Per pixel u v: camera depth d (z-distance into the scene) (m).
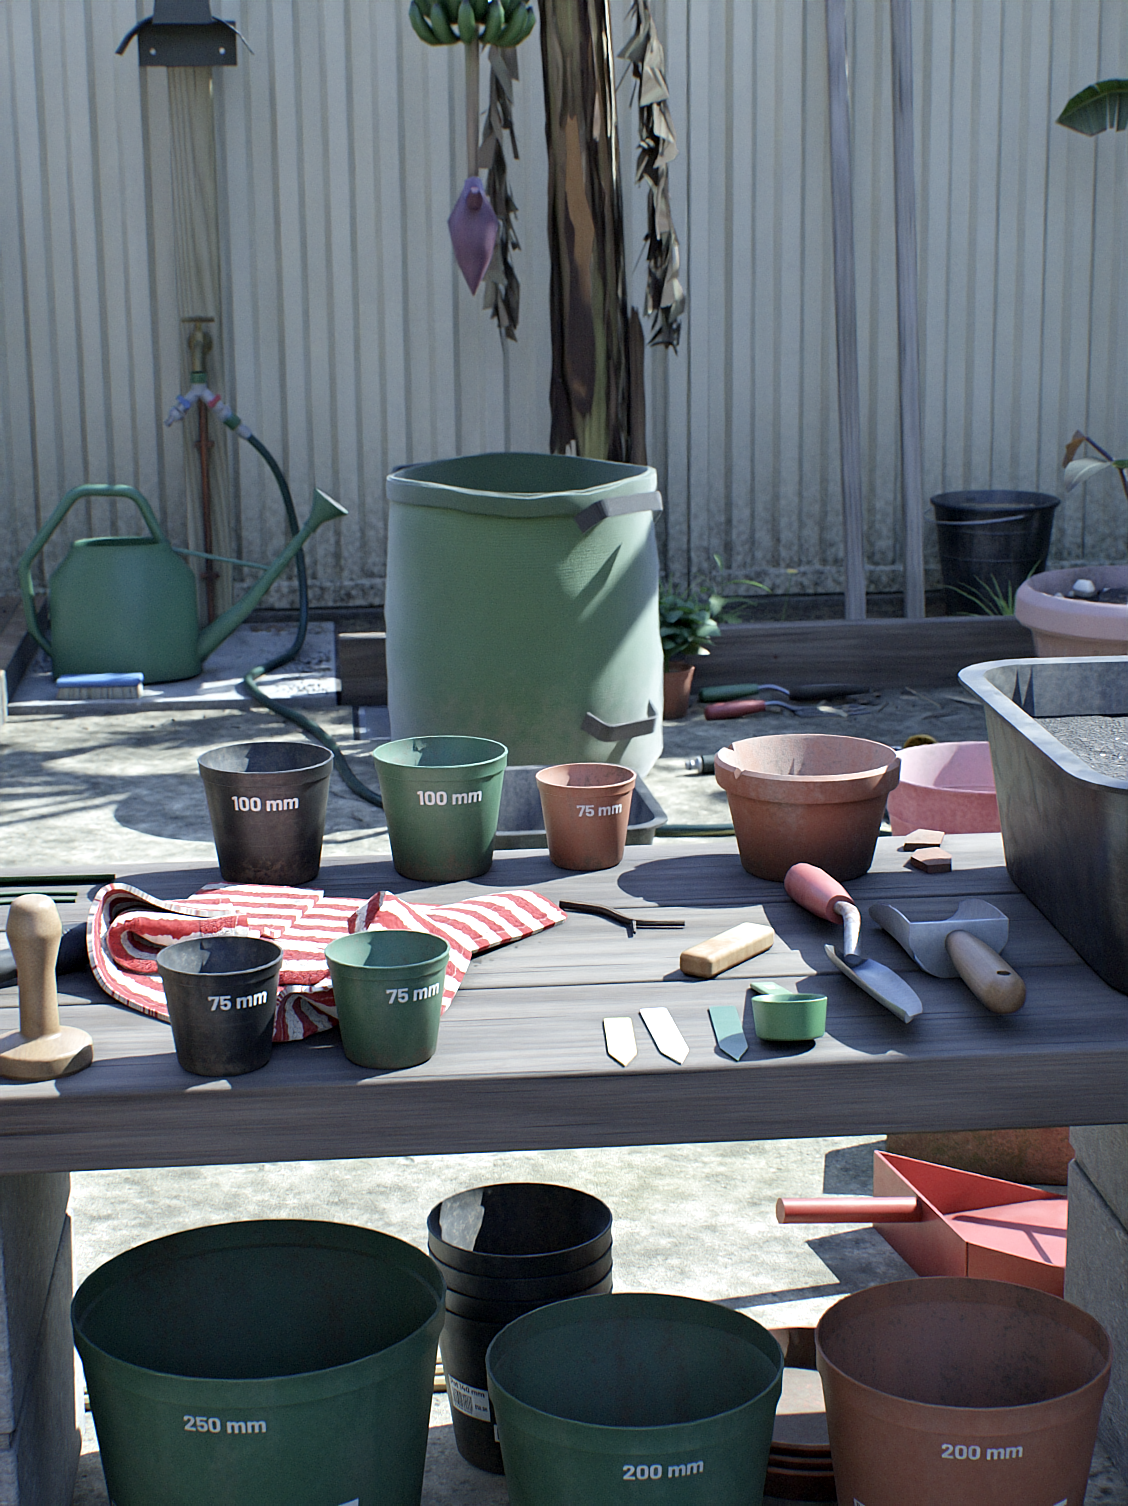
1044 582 4.477
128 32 5.230
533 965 1.772
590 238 5.341
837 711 4.946
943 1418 1.710
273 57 5.571
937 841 2.036
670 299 5.348
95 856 4.040
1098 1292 2.023
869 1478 1.760
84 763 4.625
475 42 4.749
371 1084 1.564
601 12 5.270
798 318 5.794
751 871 1.972
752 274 5.771
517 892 1.876
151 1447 1.695
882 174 5.740
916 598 5.555
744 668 5.115
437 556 4.269
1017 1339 1.885
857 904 1.900
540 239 5.704
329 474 5.801
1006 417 5.912
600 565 4.271
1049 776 1.773
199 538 5.621
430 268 5.706
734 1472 1.726
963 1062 1.595
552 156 5.376
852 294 5.531
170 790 4.432
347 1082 1.563
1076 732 1.931
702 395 5.795
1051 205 5.813
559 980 1.741
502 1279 1.946
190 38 5.384
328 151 5.624
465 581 4.253
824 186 5.754
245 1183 2.563
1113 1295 1.983
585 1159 2.612
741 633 5.099
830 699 5.064
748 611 5.859
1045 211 5.801
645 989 1.721
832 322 5.803
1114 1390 1.989
